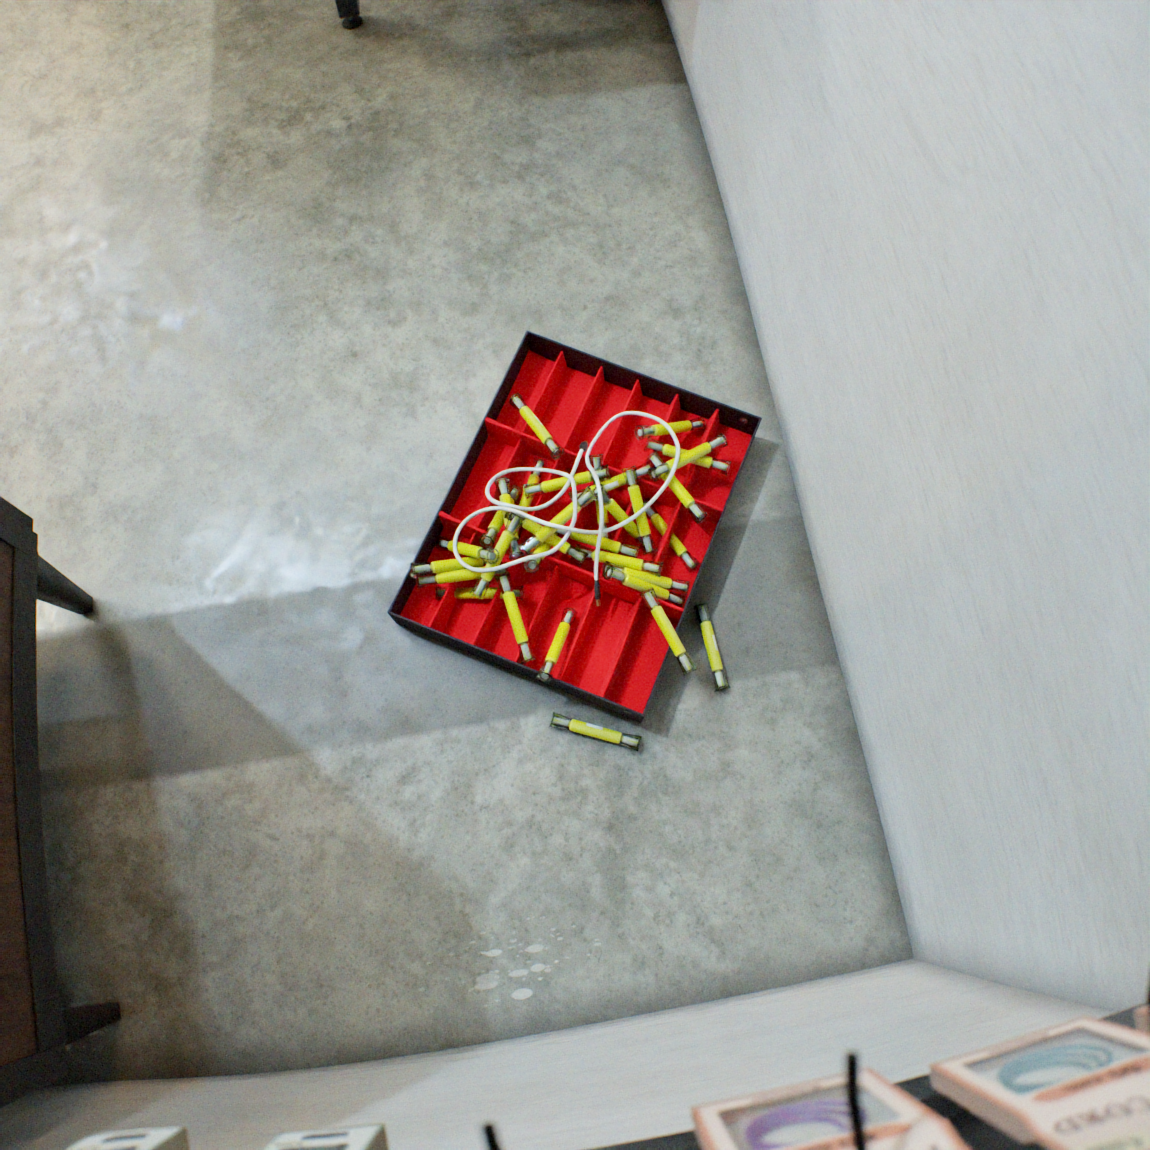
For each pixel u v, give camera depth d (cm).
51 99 147.0
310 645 119.0
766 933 110.0
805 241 108.0
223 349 131.6
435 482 126.3
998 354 69.7
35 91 147.5
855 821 114.1
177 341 131.9
